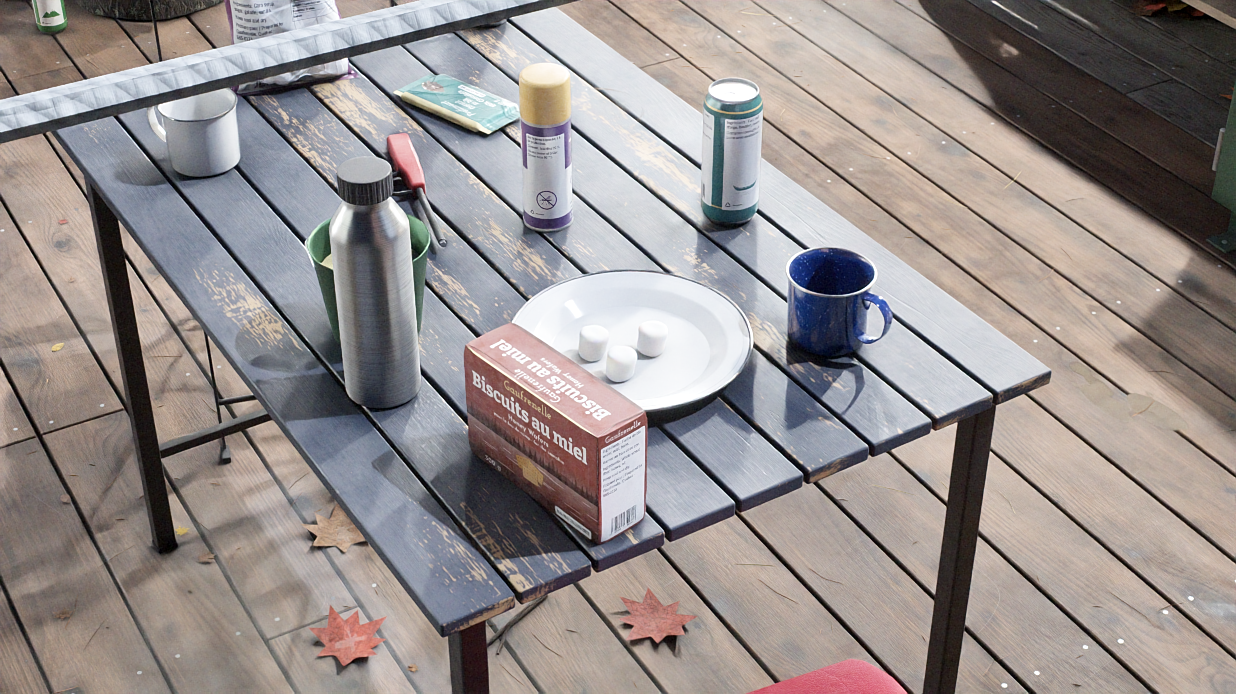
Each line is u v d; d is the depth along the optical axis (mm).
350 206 1752
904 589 2708
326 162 2263
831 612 2679
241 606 2682
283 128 2331
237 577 2730
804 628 2644
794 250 2103
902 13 4234
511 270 2071
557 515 1733
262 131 2323
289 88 2416
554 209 2118
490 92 2407
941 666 2163
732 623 2652
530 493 1756
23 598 2695
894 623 2652
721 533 2807
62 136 2316
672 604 2677
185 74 281
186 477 2914
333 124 2339
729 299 1985
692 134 2316
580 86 2419
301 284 2049
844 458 1808
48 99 273
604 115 2357
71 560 2760
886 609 2675
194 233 2134
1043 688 2550
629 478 1684
